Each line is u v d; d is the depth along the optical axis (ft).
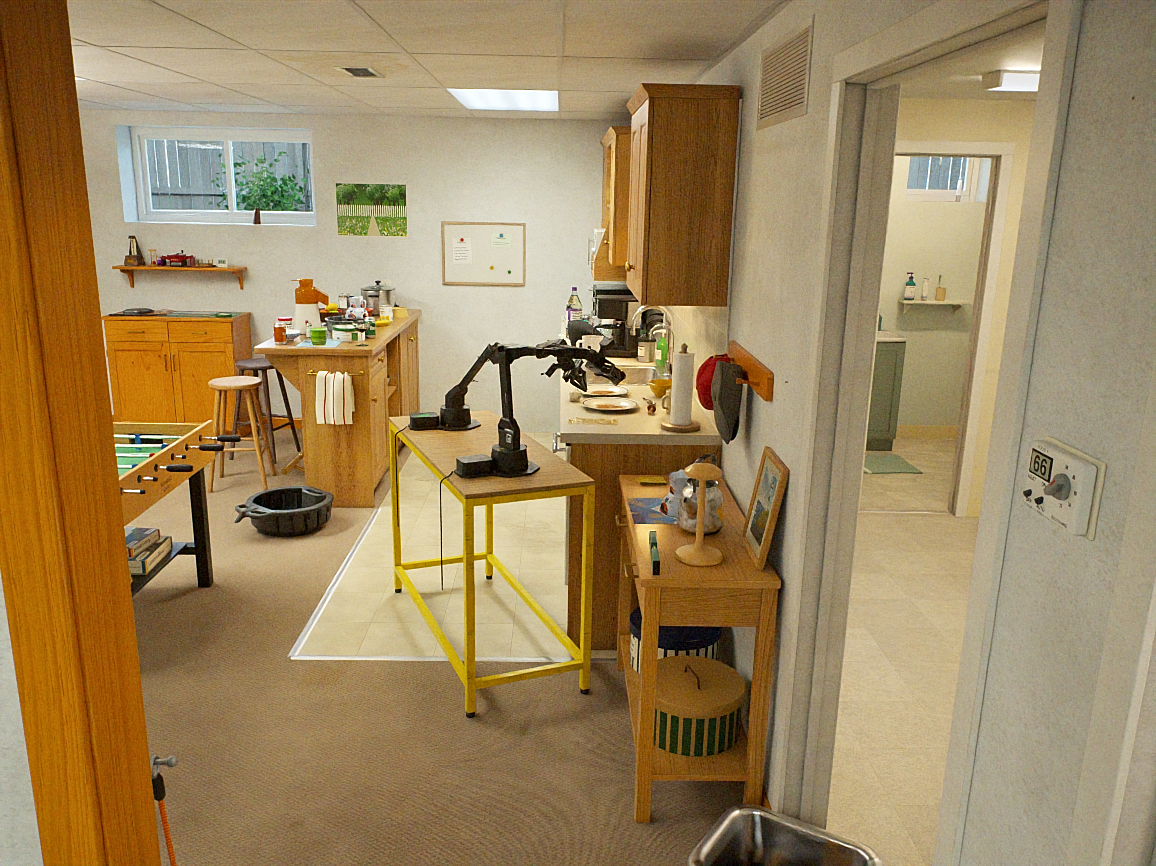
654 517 9.917
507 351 10.575
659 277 11.199
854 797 9.463
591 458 11.756
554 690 11.403
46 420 2.933
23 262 2.800
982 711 4.510
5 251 2.786
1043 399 3.986
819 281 7.286
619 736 10.456
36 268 2.838
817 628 7.922
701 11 9.051
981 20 4.531
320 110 20.903
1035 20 4.390
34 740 3.201
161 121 21.859
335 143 22.041
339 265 22.759
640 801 8.950
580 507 11.919
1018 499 4.189
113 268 22.022
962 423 17.781
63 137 2.978
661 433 11.736
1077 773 3.686
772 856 8.078
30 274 2.833
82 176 3.100
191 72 14.563
